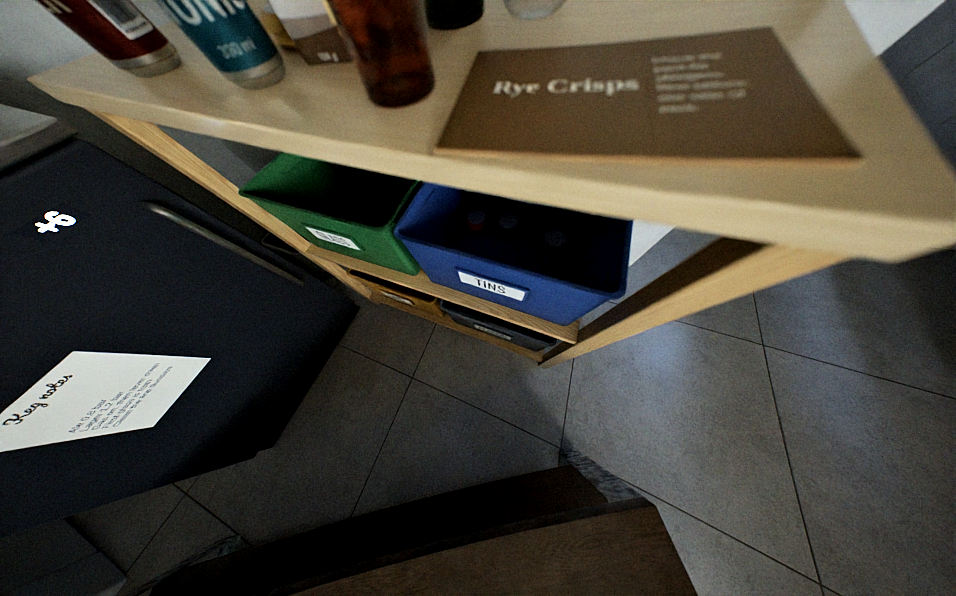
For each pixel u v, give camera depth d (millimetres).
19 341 394
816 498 704
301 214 492
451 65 249
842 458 736
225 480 880
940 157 129
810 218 125
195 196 988
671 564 383
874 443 746
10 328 385
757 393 820
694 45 199
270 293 698
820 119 144
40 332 405
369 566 427
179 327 543
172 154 431
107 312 453
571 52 222
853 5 254
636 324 313
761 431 775
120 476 539
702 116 159
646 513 409
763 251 160
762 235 141
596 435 807
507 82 212
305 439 906
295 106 244
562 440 812
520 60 227
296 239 668
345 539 645
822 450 746
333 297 925
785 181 132
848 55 174
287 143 236
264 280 673
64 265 405
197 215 517
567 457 713
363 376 987
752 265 172
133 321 483
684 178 142
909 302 907
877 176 127
